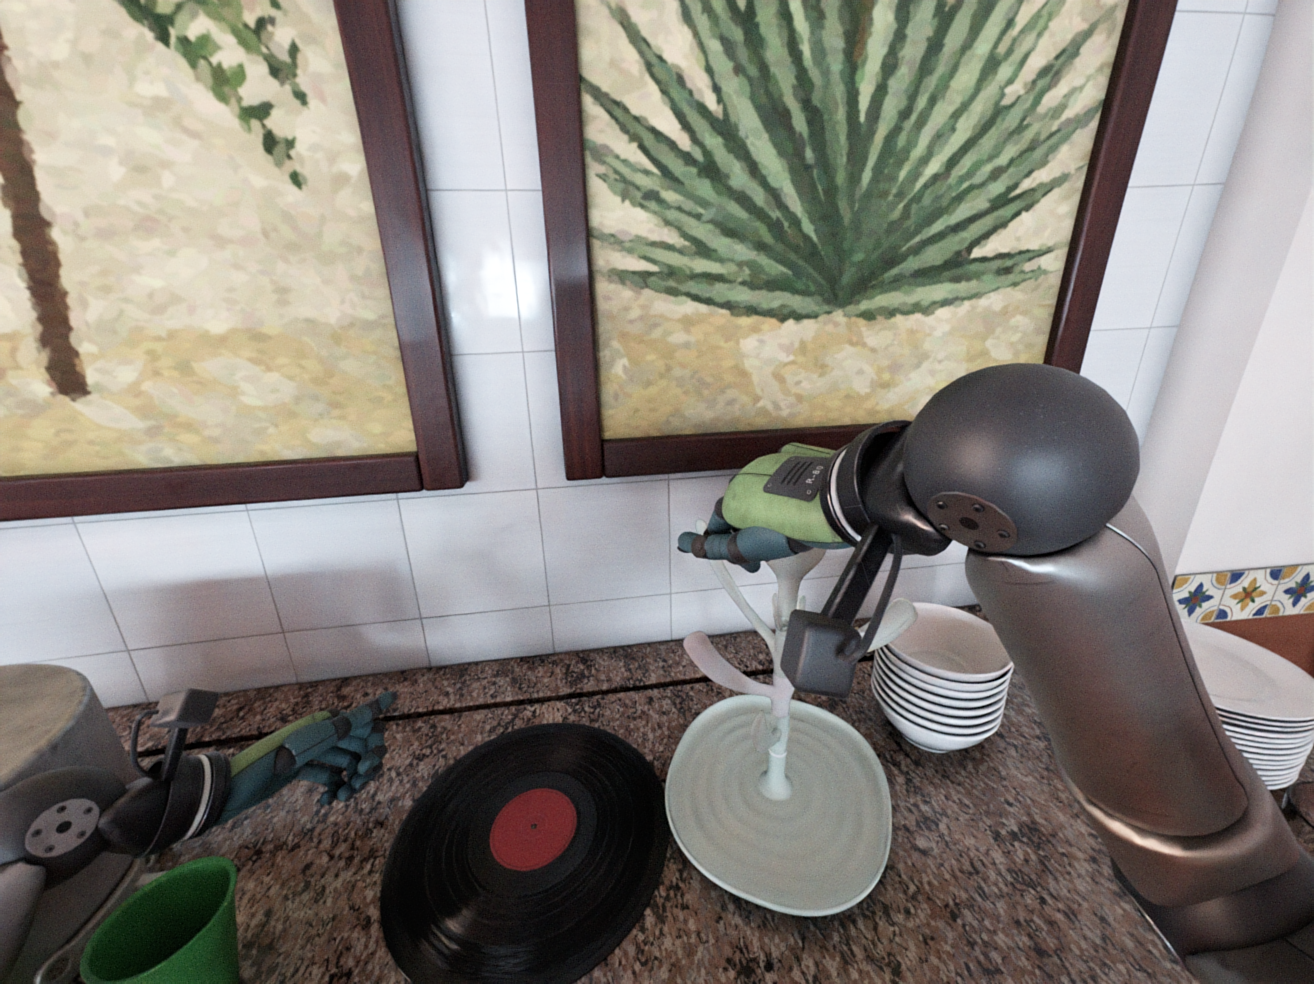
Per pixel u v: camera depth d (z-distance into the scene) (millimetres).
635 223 660
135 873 495
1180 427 850
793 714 707
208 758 428
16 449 641
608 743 676
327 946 475
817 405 773
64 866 347
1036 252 749
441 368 663
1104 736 234
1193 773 234
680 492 807
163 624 754
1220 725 239
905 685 609
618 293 683
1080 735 243
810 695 750
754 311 716
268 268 618
